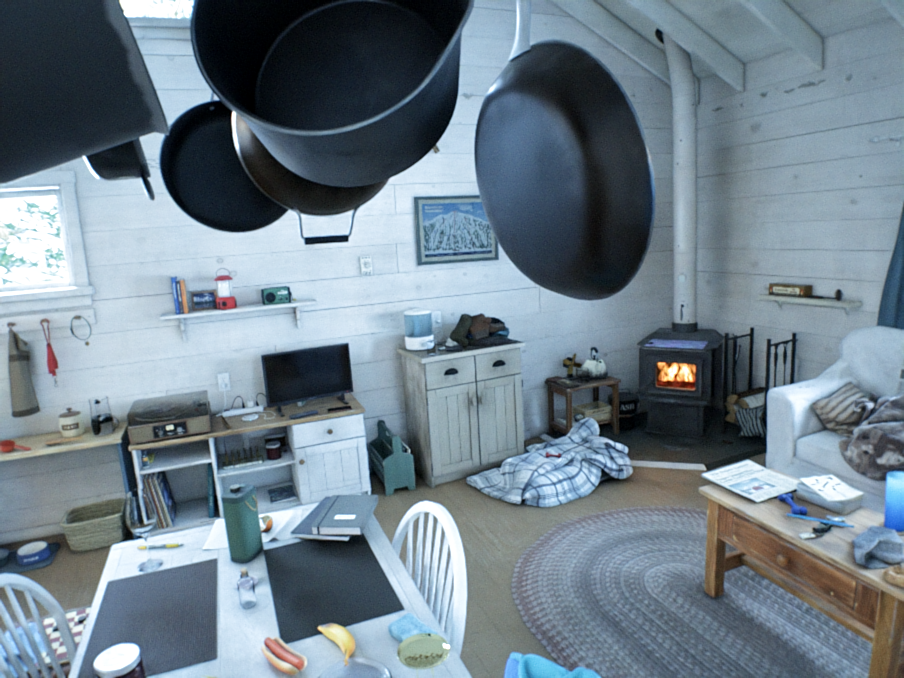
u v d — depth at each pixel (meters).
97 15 0.265
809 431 3.178
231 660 1.232
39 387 3.265
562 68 0.505
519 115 0.549
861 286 3.646
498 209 0.648
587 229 0.522
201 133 1.018
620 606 2.462
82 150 0.327
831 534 2.008
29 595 1.454
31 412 3.165
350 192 0.997
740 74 4.245
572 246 0.549
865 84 3.448
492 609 2.518
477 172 0.663
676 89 4.188
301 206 0.998
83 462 3.405
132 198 3.316
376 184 1.023
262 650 1.219
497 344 3.884
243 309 3.476
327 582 1.509
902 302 3.352
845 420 3.028
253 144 0.919
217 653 1.256
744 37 3.962
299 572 1.562
